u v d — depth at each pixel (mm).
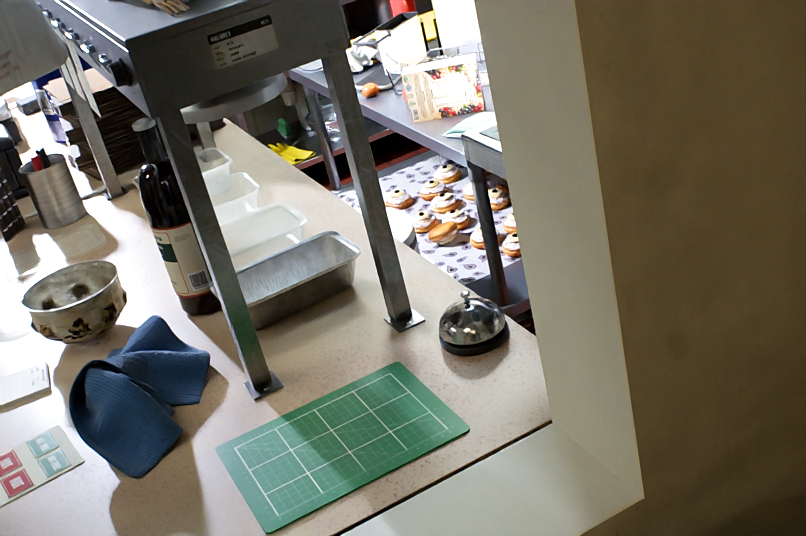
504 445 1047
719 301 892
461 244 3108
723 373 926
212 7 1073
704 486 968
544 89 805
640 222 818
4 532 1099
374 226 1234
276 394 1219
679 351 890
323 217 1643
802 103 856
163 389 1254
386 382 1185
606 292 845
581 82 753
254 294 1427
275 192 1782
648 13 752
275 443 1128
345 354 1264
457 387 1150
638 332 859
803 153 877
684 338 887
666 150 805
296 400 1198
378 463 1058
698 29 779
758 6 799
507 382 1138
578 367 950
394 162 4934
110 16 1153
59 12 1423
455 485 1006
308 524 1003
